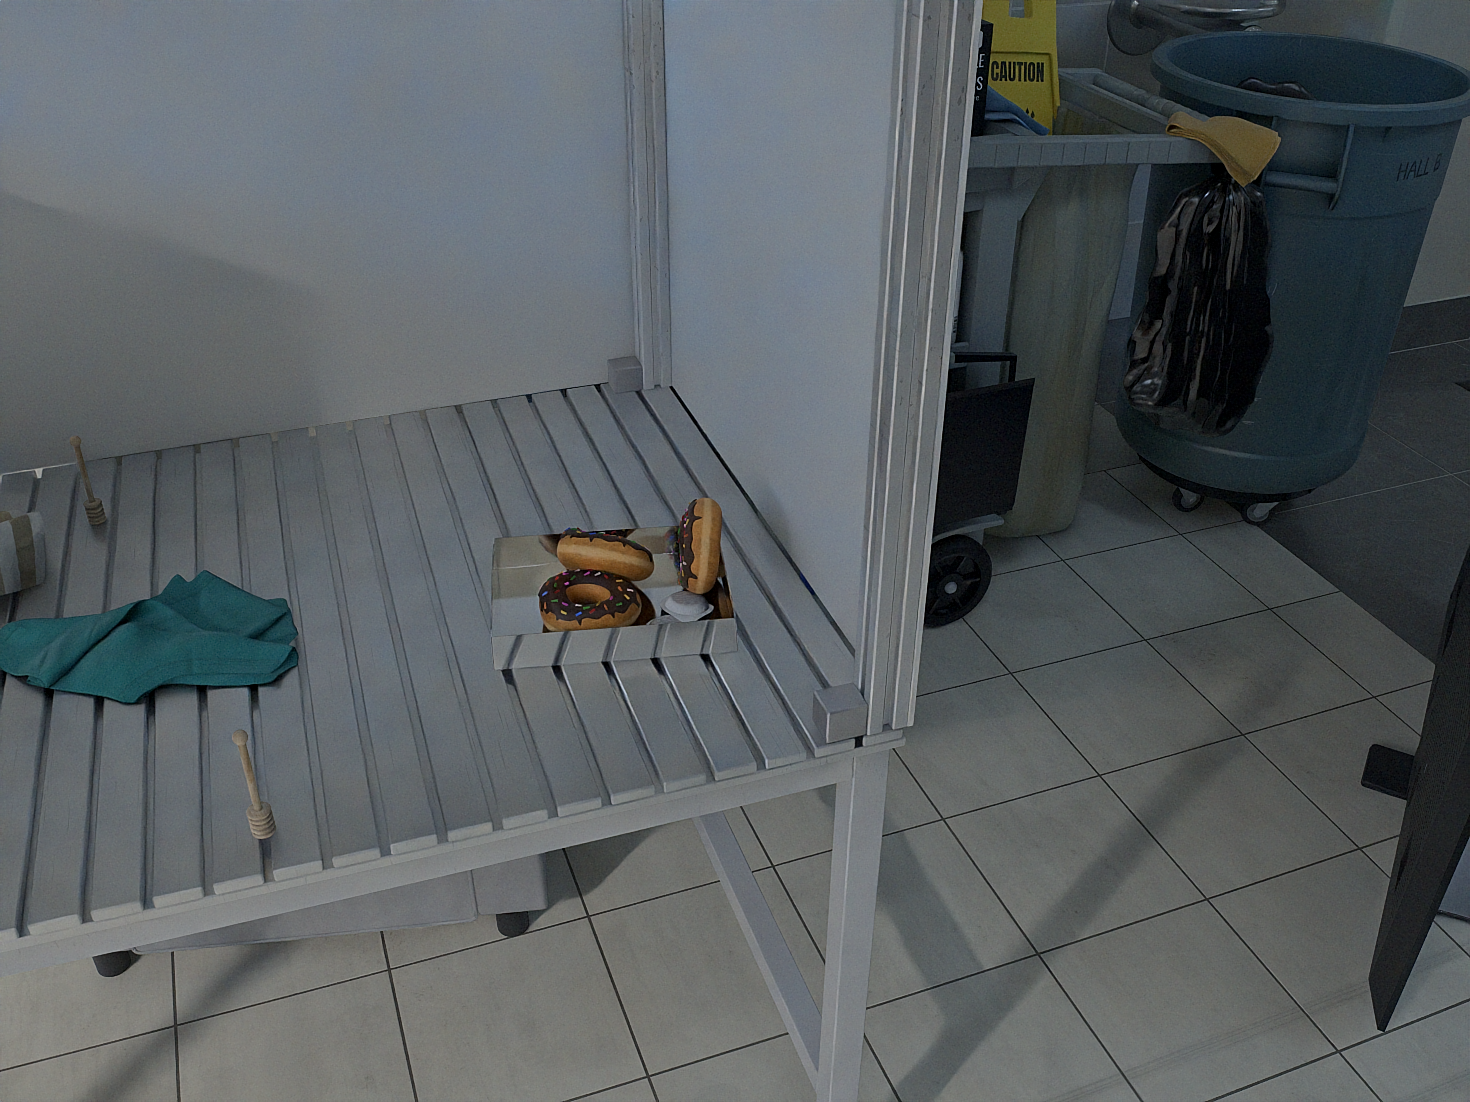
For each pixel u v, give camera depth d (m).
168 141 1.496
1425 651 2.622
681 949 2.011
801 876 2.134
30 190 1.475
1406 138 2.411
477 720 1.248
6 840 1.114
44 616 1.383
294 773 1.186
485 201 1.652
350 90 1.532
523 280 1.722
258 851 1.107
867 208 1.119
